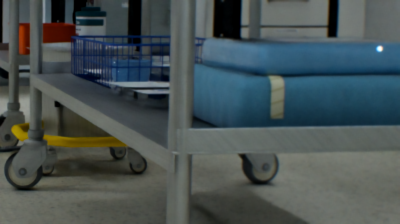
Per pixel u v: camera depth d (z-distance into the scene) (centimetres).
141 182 261.6
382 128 129.9
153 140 135.6
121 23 787.4
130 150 273.1
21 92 497.8
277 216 222.5
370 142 129.9
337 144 129.2
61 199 239.1
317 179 267.8
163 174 273.5
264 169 258.1
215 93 146.8
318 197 243.9
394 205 235.3
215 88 147.0
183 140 125.6
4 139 308.1
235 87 137.7
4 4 622.5
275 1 494.0
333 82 137.6
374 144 130.0
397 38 332.6
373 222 217.4
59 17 528.3
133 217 220.4
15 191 248.3
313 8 497.6
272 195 245.9
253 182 262.8
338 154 310.5
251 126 136.4
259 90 135.8
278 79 136.5
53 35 349.5
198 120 157.7
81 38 229.6
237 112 137.4
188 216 127.3
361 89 137.9
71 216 220.9
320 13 498.5
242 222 216.4
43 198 240.1
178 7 123.9
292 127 128.0
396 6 333.0
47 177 267.6
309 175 273.7
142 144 140.3
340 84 137.7
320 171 280.1
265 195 245.8
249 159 256.7
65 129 273.2
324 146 128.9
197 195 245.2
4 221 215.5
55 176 269.2
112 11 785.0
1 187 253.3
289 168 284.6
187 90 125.0
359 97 137.9
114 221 216.3
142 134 141.3
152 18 790.9
